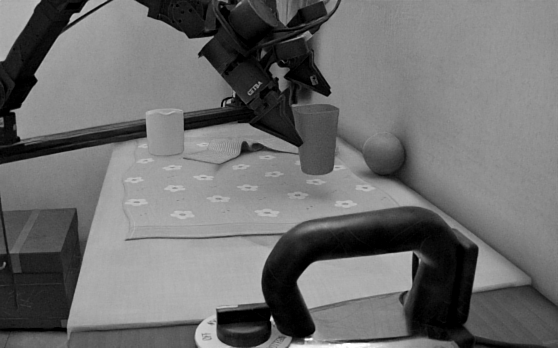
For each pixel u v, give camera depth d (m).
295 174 0.990
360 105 1.198
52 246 1.812
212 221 0.766
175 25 0.812
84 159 2.301
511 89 0.663
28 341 1.784
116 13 2.161
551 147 0.593
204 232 0.726
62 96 2.205
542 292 0.614
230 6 0.799
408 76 0.956
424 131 0.909
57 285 1.811
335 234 0.369
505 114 0.680
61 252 1.790
